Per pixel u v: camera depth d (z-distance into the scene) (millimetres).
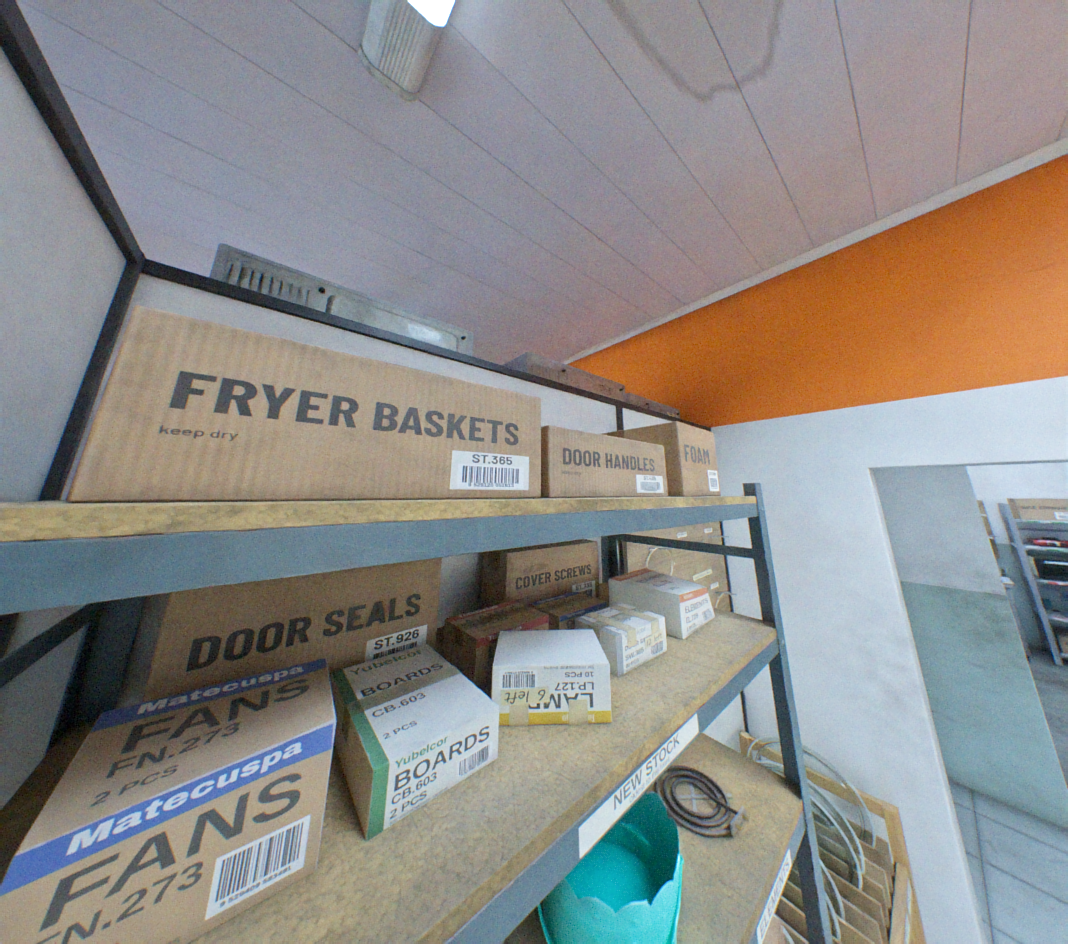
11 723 360
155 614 438
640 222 1338
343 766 310
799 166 1107
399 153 1067
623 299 1869
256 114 958
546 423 974
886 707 1130
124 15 760
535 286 1754
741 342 1689
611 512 380
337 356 279
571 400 1066
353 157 1080
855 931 769
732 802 568
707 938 394
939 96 911
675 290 1786
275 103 931
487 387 369
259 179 1157
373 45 772
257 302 565
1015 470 3449
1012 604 3004
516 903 233
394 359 712
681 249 1485
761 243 1448
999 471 3523
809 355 1458
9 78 250
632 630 503
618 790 311
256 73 864
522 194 1213
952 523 1847
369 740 288
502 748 338
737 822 515
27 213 290
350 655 427
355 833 253
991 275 1106
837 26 775
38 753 367
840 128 991
